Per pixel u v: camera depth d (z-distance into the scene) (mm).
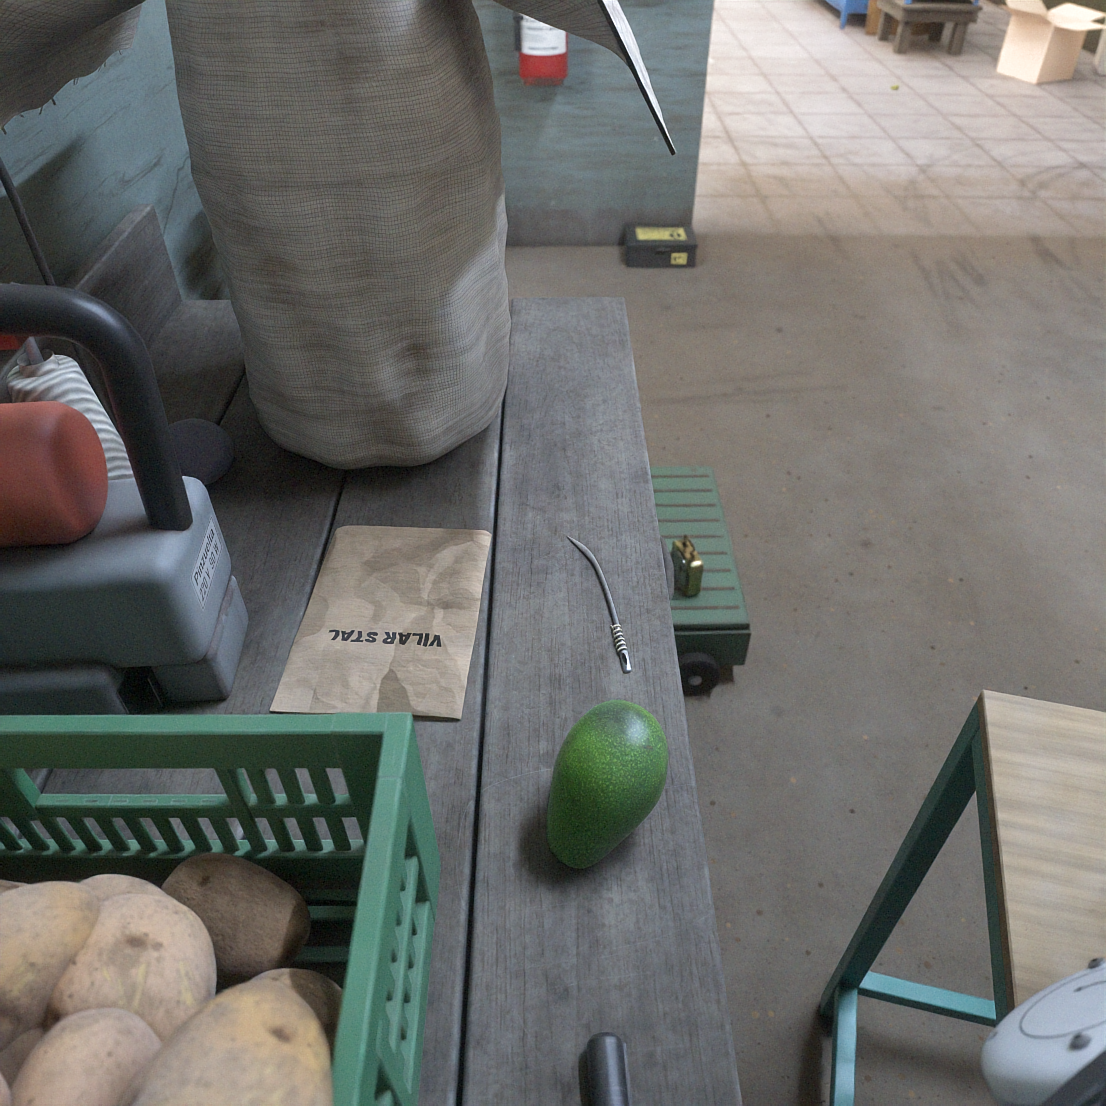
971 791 818
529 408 865
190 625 535
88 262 849
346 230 615
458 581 671
